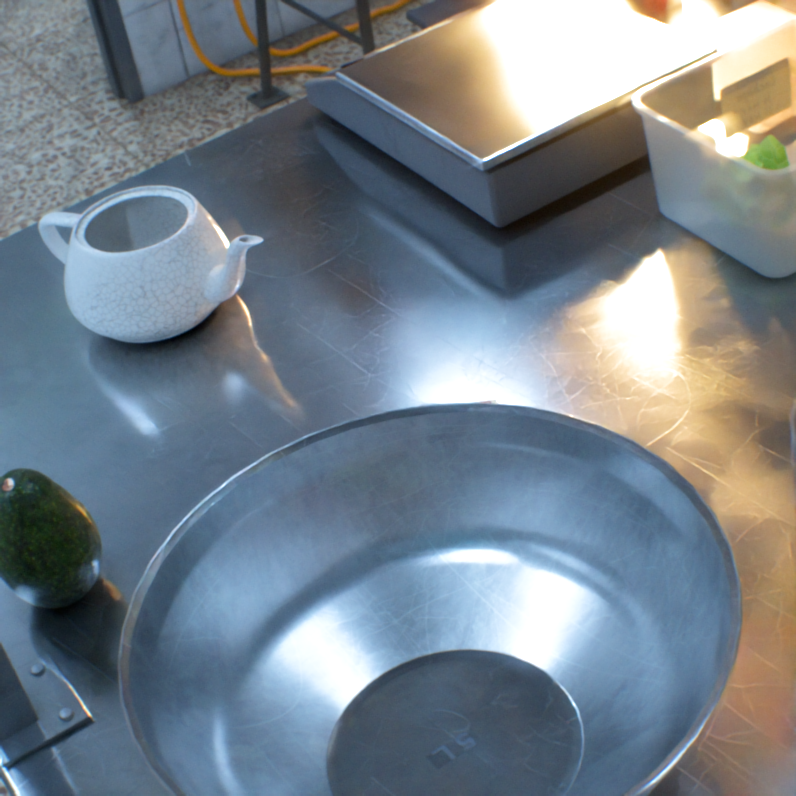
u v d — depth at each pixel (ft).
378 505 2.946
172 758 2.482
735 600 2.425
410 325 3.724
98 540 3.139
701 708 2.400
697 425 3.300
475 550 2.952
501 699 2.817
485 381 3.522
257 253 4.066
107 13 10.785
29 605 3.201
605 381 3.457
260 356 3.725
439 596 2.947
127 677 2.506
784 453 3.191
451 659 2.909
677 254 3.775
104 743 2.886
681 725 2.489
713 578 2.552
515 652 2.887
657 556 2.718
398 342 3.682
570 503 2.856
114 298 3.687
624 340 3.555
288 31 11.702
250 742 2.712
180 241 3.693
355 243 4.028
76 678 3.024
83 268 3.710
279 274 3.975
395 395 3.535
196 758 2.564
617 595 2.803
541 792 2.644
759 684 2.750
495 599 2.924
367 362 3.642
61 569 3.046
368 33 9.327
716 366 3.435
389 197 4.170
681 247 3.794
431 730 2.788
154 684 2.591
